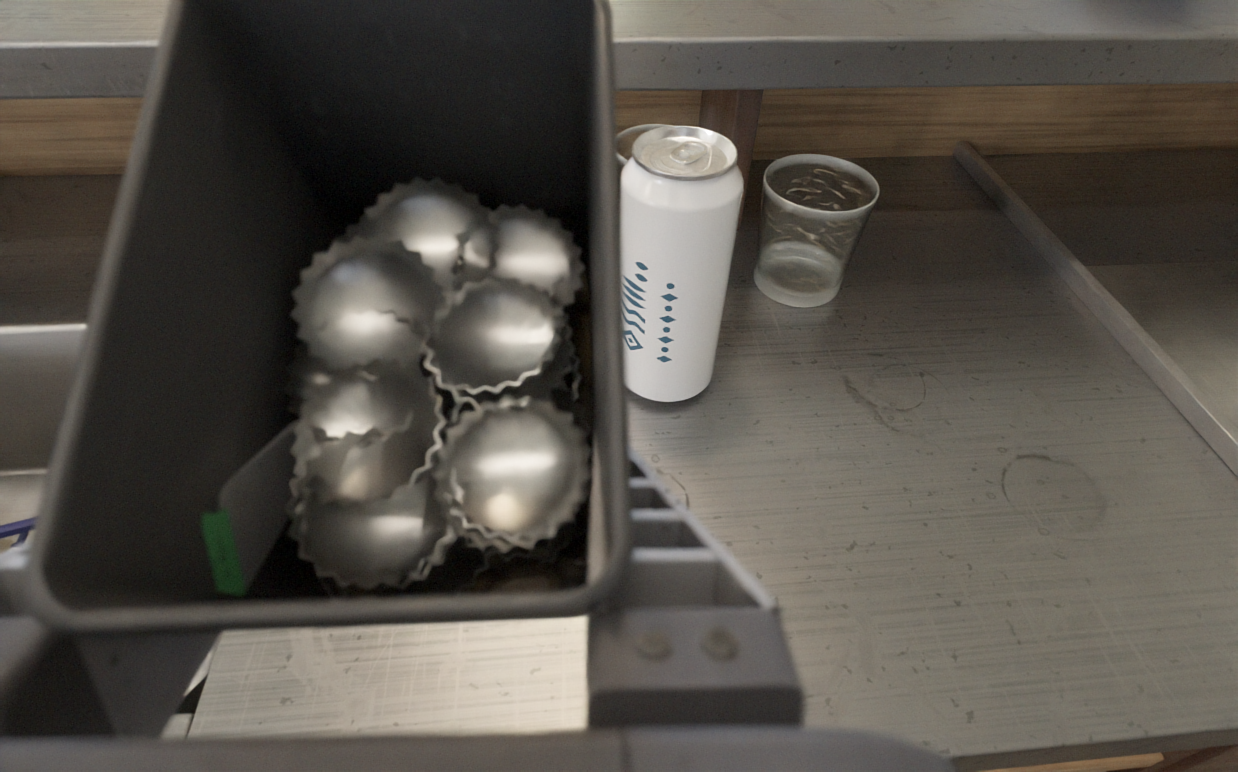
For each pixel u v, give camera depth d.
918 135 0.686
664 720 0.077
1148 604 0.356
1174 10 0.489
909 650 0.336
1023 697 0.321
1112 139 0.711
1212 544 0.383
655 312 0.388
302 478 0.130
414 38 0.125
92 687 0.088
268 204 0.137
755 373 0.470
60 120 0.598
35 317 0.492
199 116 0.112
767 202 0.630
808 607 0.350
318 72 0.131
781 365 0.477
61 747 0.065
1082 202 0.645
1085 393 0.465
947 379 0.471
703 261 0.363
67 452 0.083
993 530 0.386
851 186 0.654
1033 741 0.308
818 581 0.361
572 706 0.313
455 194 0.161
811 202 0.632
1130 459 0.425
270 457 0.135
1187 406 0.449
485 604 0.080
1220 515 0.397
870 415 0.446
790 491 0.401
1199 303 0.520
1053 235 0.575
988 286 0.548
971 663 0.332
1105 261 0.577
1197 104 0.691
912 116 0.671
